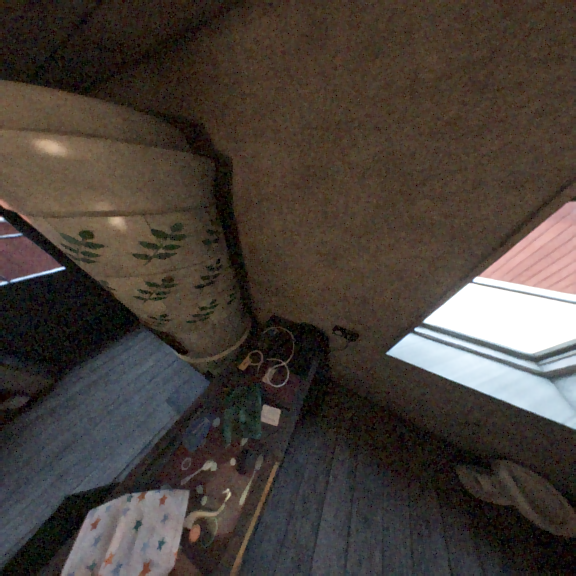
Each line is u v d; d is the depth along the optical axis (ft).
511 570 2.851
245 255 3.524
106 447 4.055
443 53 1.079
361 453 4.062
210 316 2.804
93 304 6.272
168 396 5.049
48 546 1.989
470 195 1.413
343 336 3.637
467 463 3.944
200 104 2.027
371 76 1.276
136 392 5.126
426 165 1.428
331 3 1.163
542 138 1.097
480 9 0.945
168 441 2.285
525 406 2.500
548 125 1.060
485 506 3.422
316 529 3.150
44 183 1.125
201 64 1.764
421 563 2.887
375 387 4.392
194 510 1.783
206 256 2.215
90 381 5.376
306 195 2.093
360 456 4.017
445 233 1.655
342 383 5.301
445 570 2.839
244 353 3.497
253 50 1.503
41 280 4.997
